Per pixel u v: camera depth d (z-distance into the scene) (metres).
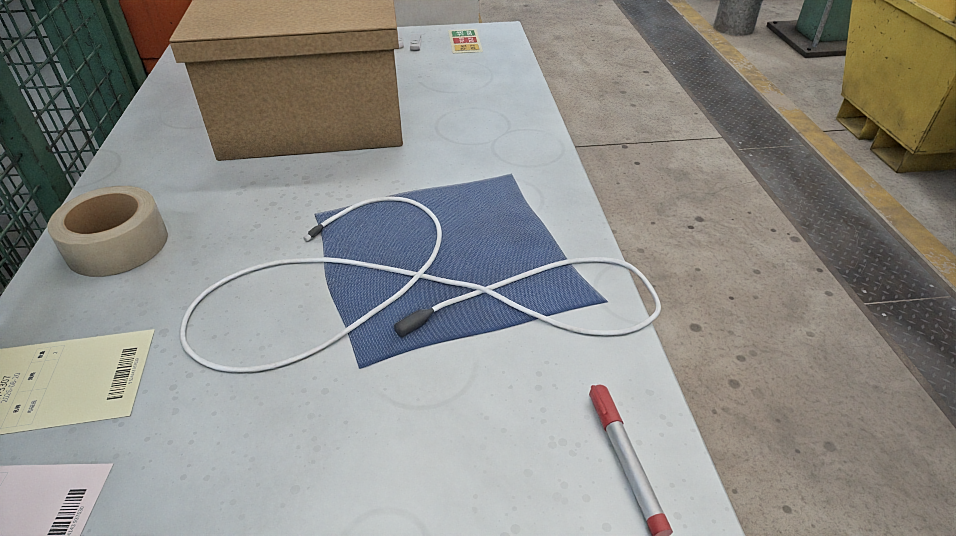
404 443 0.525
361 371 0.584
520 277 0.673
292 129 0.848
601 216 0.762
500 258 0.703
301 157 0.870
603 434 0.530
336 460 0.514
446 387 0.569
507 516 0.477
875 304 1.874
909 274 1.973
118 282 0.679
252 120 0.832
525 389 0.566
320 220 0.758
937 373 1.676
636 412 0.547
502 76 1.061
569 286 0.666
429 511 0.480
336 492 0.492
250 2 0.840
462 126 0.932
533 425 0.538
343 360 0.594
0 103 0.768
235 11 0.814
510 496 0.489
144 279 0.682
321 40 0.769
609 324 0.626
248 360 0.595
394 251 0.713
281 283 0.676
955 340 1.764
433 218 0.753
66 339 0.617
